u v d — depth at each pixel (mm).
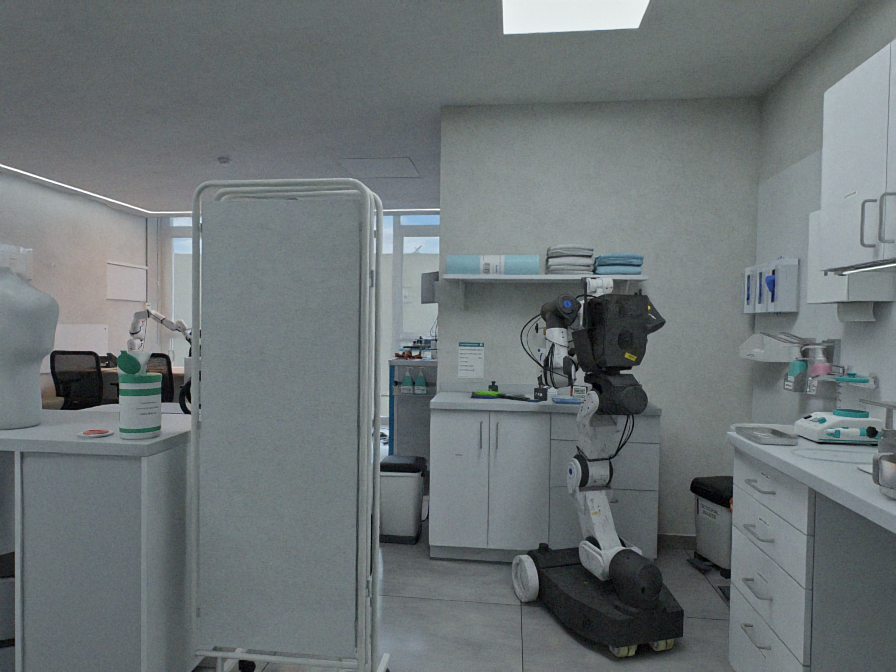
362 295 1637
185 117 3605
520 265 3074
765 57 2701
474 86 3076
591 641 2281
